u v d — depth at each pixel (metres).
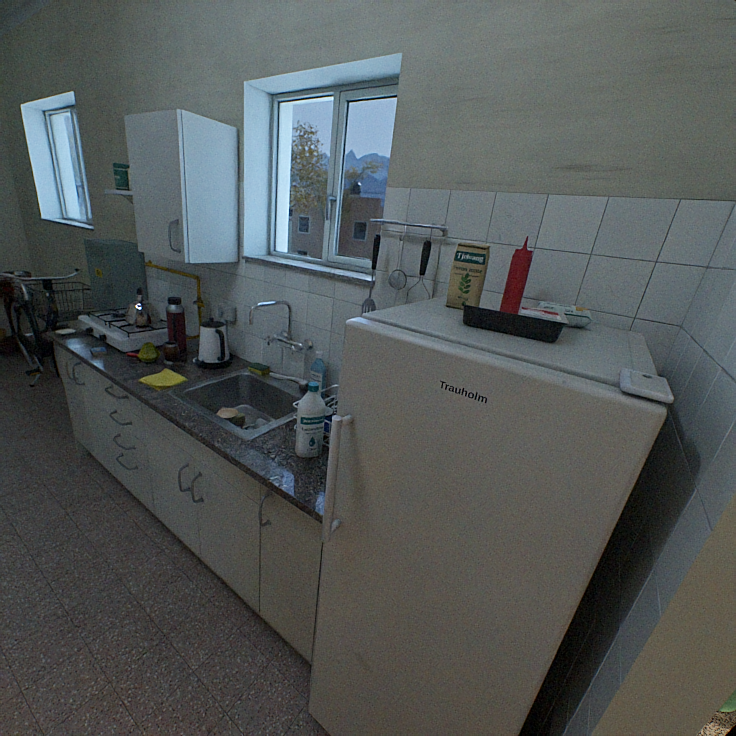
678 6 0.801
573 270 1.034
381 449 0.772
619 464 0.520
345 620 0.990
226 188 1.678
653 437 0.491
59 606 1.513
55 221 3.101
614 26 0.871
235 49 1.556
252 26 1.477
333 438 0.762
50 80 2.594
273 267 1.729
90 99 2.338
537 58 0.969
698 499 0.492
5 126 3.304
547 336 0.725
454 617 0.764
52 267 3.453
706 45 0.792
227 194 1.691
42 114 3.122
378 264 1.398
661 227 0.905
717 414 0.526
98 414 1.972
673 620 0.473
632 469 0.512
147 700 1.256
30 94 2.840
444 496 0.707
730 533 0.418
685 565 0.464
